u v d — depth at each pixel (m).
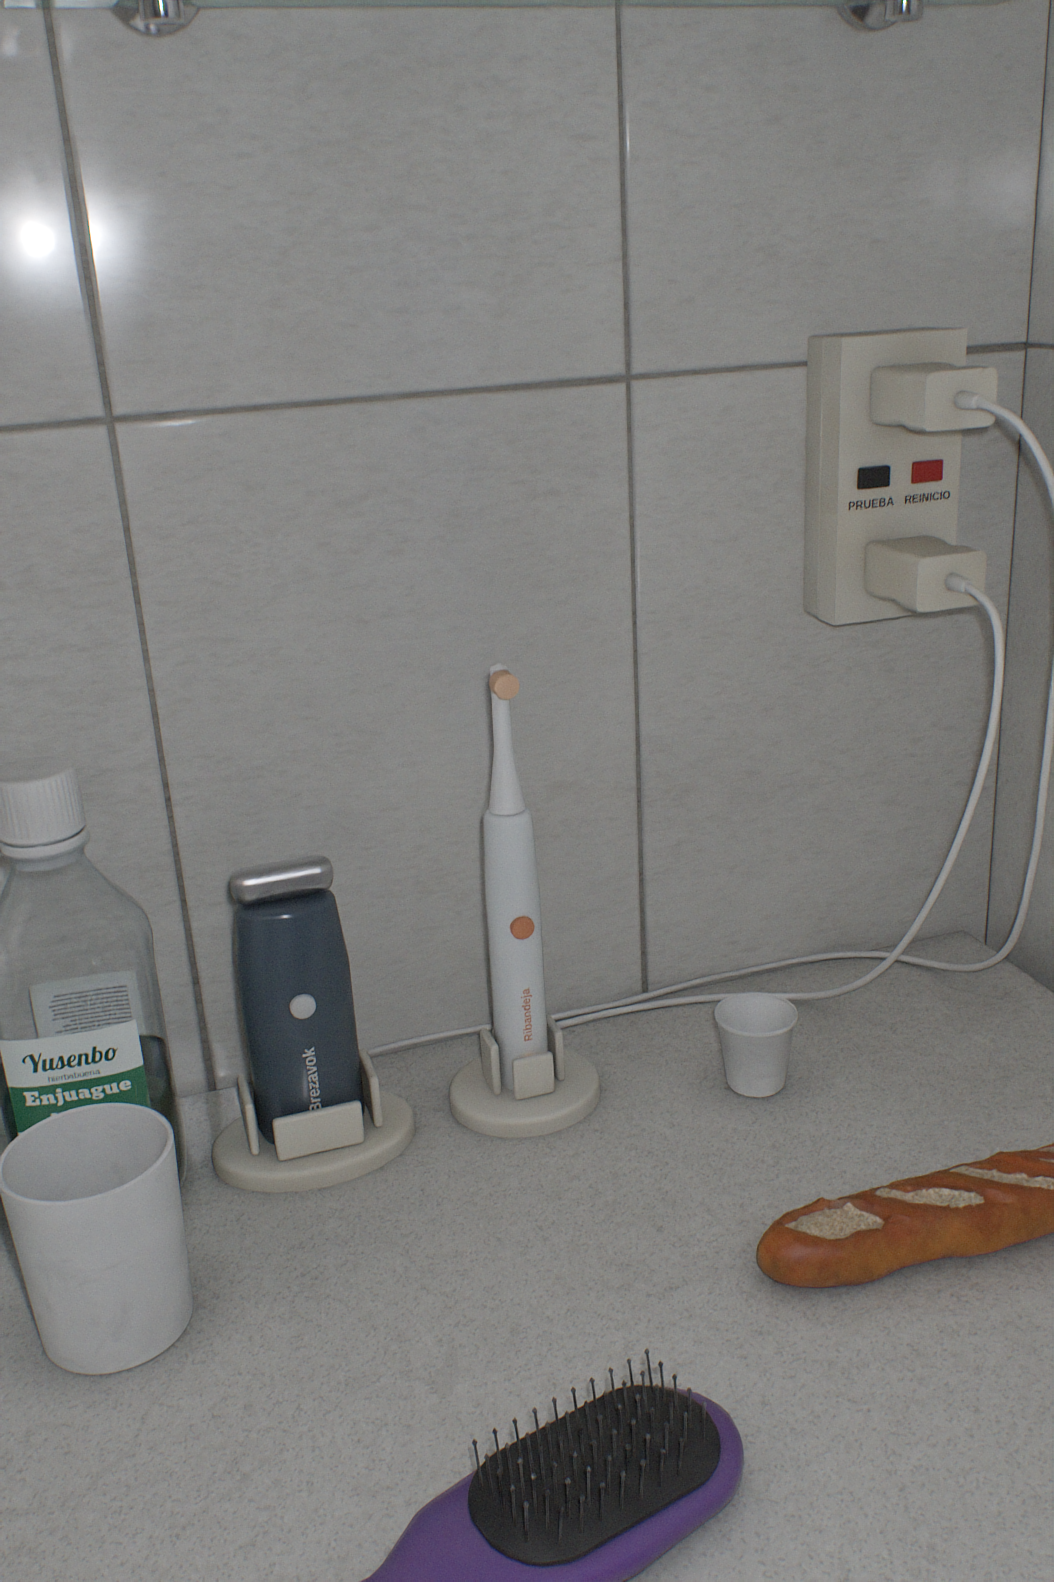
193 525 0.662
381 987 0.771
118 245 0.614
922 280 0.738
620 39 0.655
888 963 0.754
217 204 0.621
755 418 0.734
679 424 0.722
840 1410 0.524
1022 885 0.853
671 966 0.828
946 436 0.732
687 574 0.750
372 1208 0.651
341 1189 0.665
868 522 0.733
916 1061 0.743
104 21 0.585
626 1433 0.491
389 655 0.712
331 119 0.624
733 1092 0.725
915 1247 0.584
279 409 0.660
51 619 0.655
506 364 0.684
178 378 0.639
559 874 0.784
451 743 0.738
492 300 0.672
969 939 0.869
